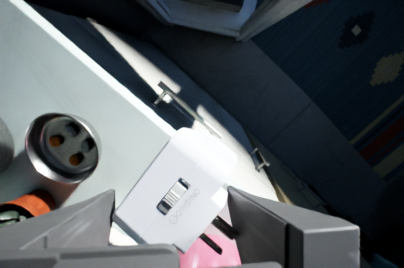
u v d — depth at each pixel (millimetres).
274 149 1180
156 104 354
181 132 120
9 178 283
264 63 1050
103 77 245
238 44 1027
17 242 61
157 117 274
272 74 1065
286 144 1171
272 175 653
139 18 783
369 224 1317
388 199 1264
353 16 979
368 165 1201
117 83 262
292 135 1155
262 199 108
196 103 640
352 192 1252
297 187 857
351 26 991
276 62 1047
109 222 122
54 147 267
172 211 116
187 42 1027
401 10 967
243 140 757
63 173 269
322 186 1243
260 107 1114
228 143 543
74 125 258
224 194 132
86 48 323
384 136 1146
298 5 367
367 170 1210
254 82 1078
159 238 117
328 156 1188
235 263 257
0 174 282
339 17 981
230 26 865
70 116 233
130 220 120
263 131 1151
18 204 243
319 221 77
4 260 52
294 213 86
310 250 70
